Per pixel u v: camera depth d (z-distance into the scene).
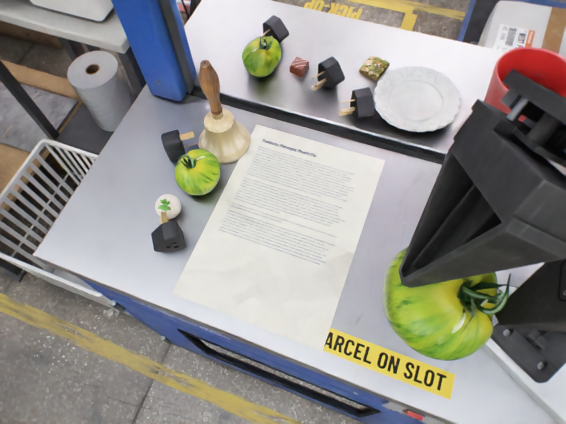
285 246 0.589
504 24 1.300
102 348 1.315
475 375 0.505
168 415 1.222
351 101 0.673
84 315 1.363
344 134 0.686
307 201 0.618
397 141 0.660
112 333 1.334
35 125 1.447
